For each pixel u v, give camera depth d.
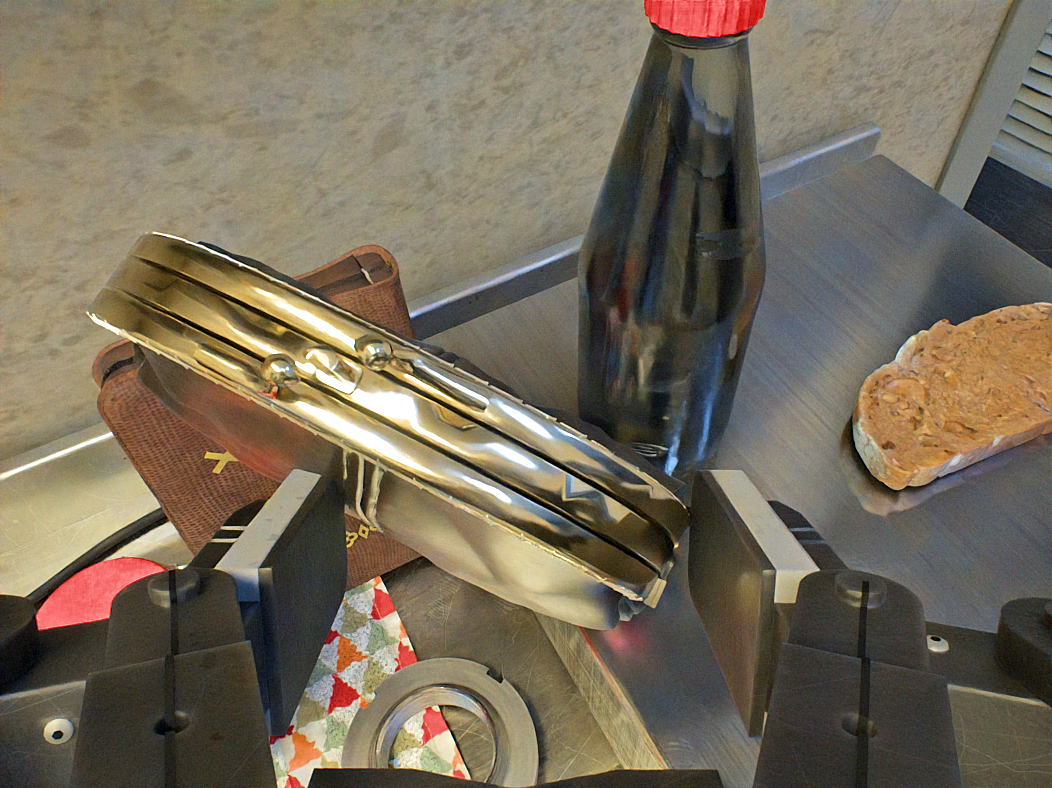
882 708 0.058
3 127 0.348
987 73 0.659
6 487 0.452
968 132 0.700
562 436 0.097
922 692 0.060
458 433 0.095
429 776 0.061
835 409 0.384
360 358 0.087
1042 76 1.557
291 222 0.449
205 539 0.378
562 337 0.423
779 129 0.592
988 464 0.361
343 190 0.451
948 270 0.440
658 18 0.219
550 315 0.434
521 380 0.406
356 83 0.411
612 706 0.351
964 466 0.357
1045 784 0.076
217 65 0.373
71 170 0.374
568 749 0.397
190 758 0.053
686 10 0.212
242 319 0.099
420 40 0.412
